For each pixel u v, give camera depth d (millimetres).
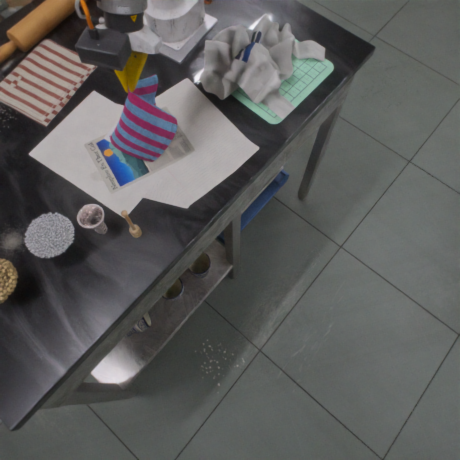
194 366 1546
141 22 645
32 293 781
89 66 992
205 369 1542
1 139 917
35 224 762
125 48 601
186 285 1430
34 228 758
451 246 1743
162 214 847
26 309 769
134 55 671
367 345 1581
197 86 981
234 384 1524
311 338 1589
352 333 1598
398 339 1590
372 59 2152
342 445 1447
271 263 1708
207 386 1519
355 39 1042
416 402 1503
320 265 1706
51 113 939
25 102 948
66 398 877
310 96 971
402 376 1538
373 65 2136
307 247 1737
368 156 1918
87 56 596
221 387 1518
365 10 2293
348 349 1574
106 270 799
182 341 1582
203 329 1600
